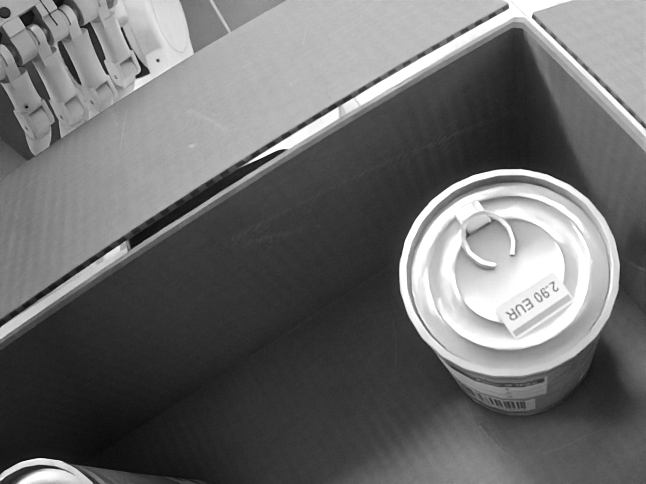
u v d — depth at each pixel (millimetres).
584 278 209
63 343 202
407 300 203
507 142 308
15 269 200
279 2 1487
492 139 296
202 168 212
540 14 242
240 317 270
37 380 206
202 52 293
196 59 289
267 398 291
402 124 243
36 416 220
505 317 202
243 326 278
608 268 210
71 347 207
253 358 302
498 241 217
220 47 290
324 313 314
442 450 277
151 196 208
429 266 213
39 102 262
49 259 198
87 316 201
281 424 285
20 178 256
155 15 790
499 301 206
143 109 265
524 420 283
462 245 215
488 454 275
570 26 241
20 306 184
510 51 252
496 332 201
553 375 208
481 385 219
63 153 260
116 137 253
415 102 238
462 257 215
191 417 287
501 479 269
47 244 206
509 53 253
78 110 285
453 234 219
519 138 313
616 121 217
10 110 1184
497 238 218
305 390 293
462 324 203
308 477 272
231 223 219
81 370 220
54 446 245
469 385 237
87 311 200
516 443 277
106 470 199
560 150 281
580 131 249
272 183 219
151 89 280
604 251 213
